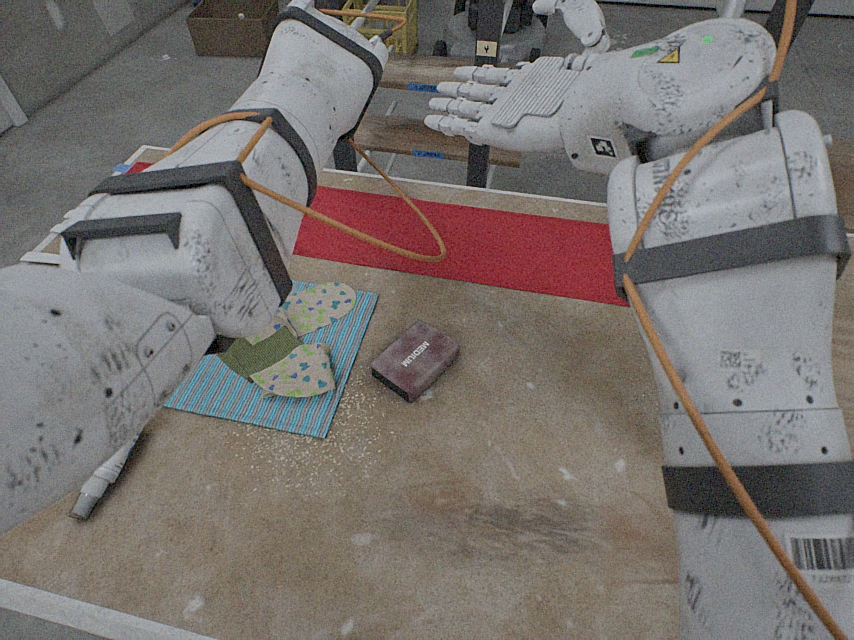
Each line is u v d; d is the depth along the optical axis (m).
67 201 2.130
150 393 0.229
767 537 0.210
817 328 0.244
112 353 0.208
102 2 2.869
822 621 0.203
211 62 2.932
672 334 0.268
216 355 0.679
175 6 3.418
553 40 3.050
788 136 0.246
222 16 3.117
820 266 0.240
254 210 0.298
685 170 0.276
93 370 0.199
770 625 0.223
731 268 0.251
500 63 1.265
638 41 3.021
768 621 0.224
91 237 0.279
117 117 2.557
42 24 2.558
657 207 0.267
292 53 0.434
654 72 0.304
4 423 0.164
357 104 0.471
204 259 0.262
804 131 0.244
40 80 2.594
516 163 1.268
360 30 2.724
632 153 0.317
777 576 0.227
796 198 0.239
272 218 0.322
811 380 0.242
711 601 0.244
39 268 0.214
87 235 0.266
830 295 0.246
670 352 0.271
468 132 0.449
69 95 2.706
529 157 2.284
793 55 2.869
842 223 0.237
